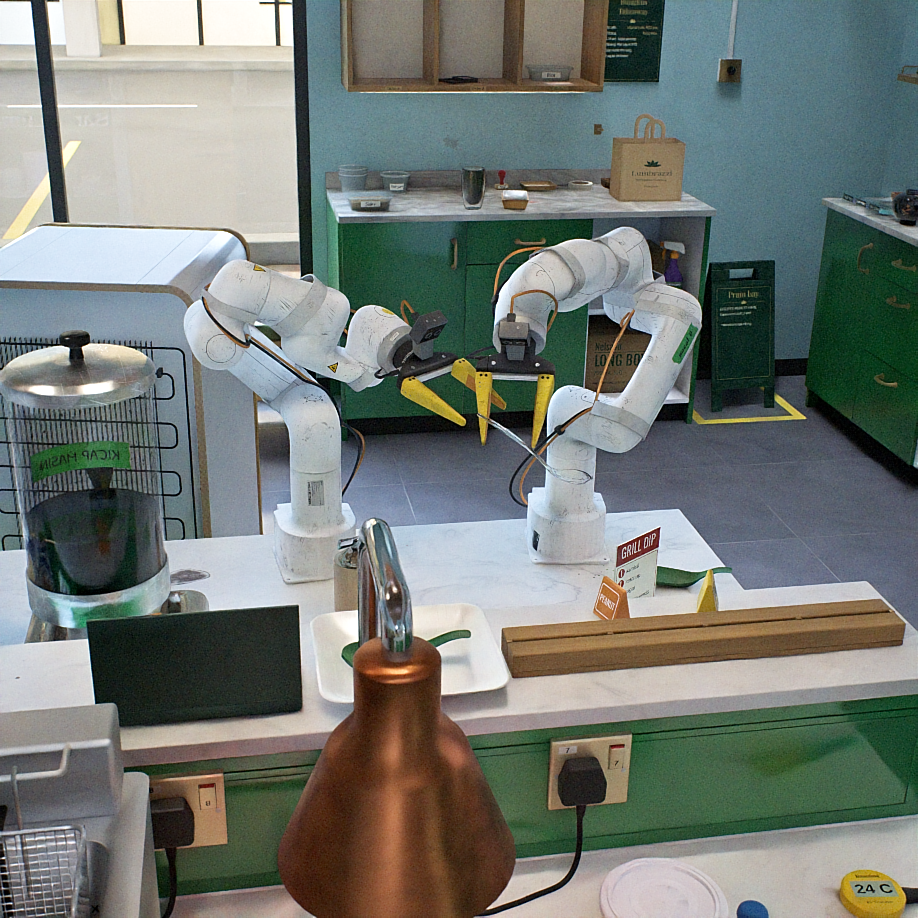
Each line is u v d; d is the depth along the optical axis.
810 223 5.263
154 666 1.235
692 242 4.774
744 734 1.366
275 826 1.301
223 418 2.802
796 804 1.420
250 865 1.314
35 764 0.994
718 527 4.069
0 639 1.785
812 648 1.409
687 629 1.397
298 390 1.952
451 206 4.536
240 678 1.258
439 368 1.856
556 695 1.323
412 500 4.218
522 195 4.583
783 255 5.296
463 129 4.851
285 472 4.417
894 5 4.974
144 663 1.232
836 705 1.376
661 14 4.813
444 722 0.858
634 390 1.889
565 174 4.973
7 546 2.802
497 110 4.847
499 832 0.878
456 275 4.516
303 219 4.891
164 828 1.240
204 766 1.257
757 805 1.410
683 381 4.947
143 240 2.868
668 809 1.388
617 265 1.901
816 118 5.093
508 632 1.383
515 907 1.311
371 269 4.450
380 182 4.852
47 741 0.997
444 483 4.355
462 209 4.489
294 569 1.967
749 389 5.339
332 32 4.628
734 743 1.370
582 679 1.353
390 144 4.822
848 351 4.728
